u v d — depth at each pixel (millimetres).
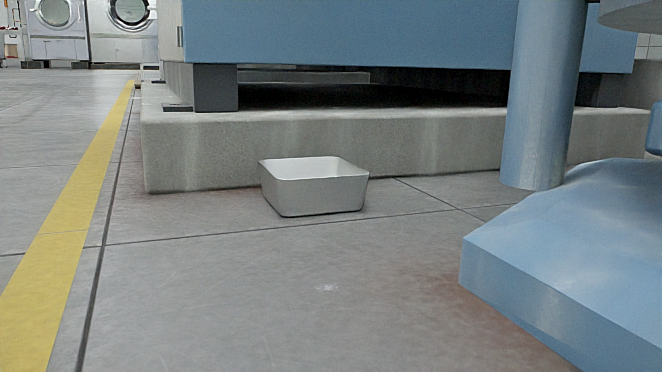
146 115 922
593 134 1301
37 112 2260
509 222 573
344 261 640
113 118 2085
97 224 756
